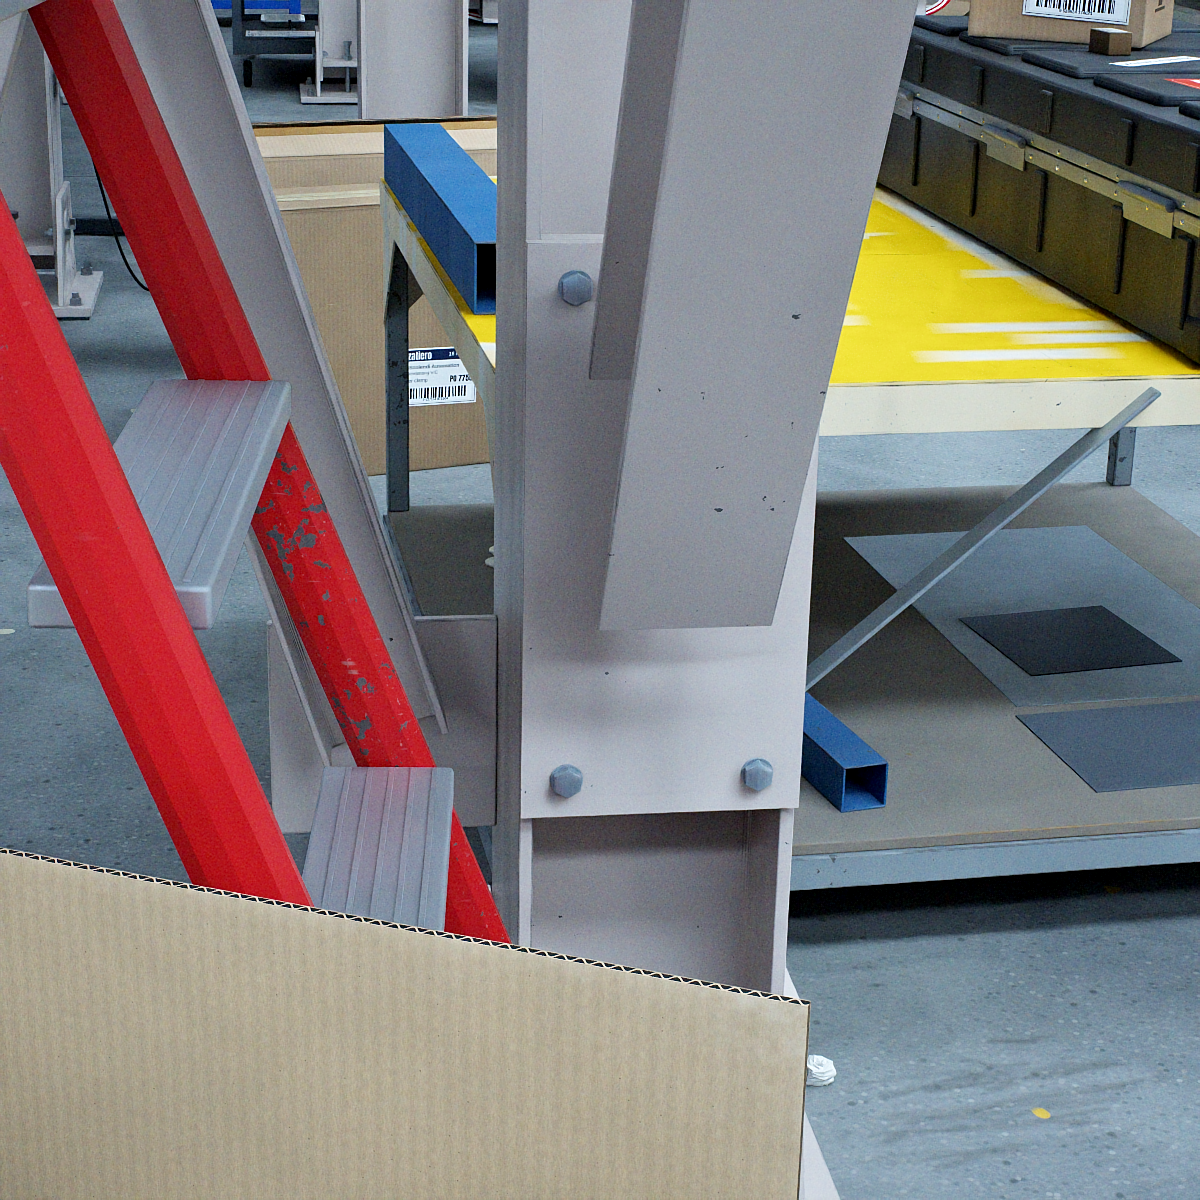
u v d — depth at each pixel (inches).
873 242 107.87
